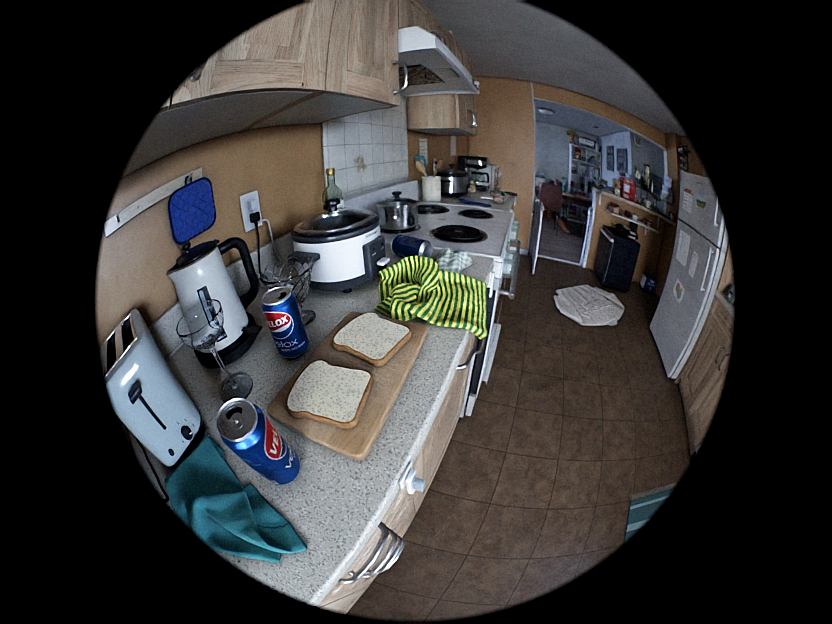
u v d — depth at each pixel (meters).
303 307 0.578
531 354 1.685
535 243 2.763
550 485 0.867
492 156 2.715
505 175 2.781
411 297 0.556
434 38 0.442
